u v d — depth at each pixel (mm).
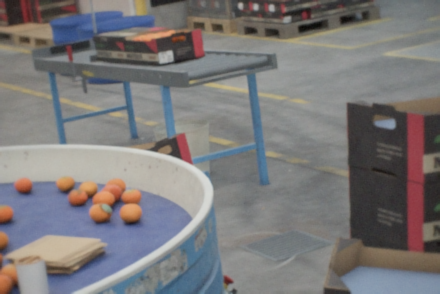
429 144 2777
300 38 12434
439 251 2838
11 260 3404
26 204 4108
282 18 12521
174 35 7023
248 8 13066
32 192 4259
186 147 4557
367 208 2994
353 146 3009
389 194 2908
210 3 13768
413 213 2835
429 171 2788
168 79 6589
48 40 14048
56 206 4031
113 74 7319
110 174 4228
